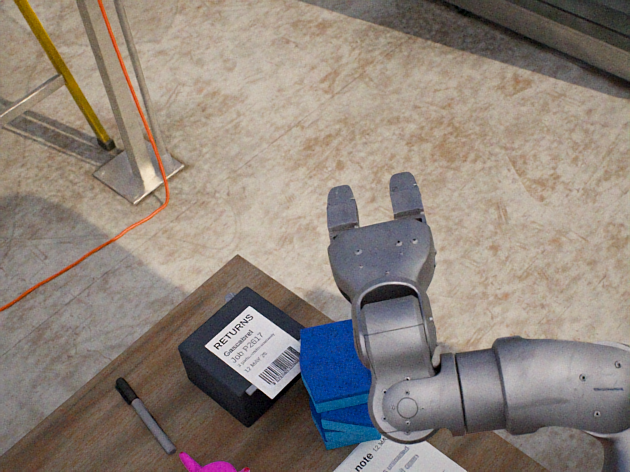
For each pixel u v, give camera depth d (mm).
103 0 3164
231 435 1143
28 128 2777
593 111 2605
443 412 668
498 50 2809
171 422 1162
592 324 2156
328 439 1092
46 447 1156
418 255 741
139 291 2341
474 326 2182
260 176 2561
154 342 1243
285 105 2738
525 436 1991
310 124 2676
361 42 2893
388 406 674
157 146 2522
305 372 1064
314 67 2837
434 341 686
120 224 2493
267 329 1146
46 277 2398
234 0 3095
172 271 2372
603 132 2549
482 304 2220
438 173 2507
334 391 1044
